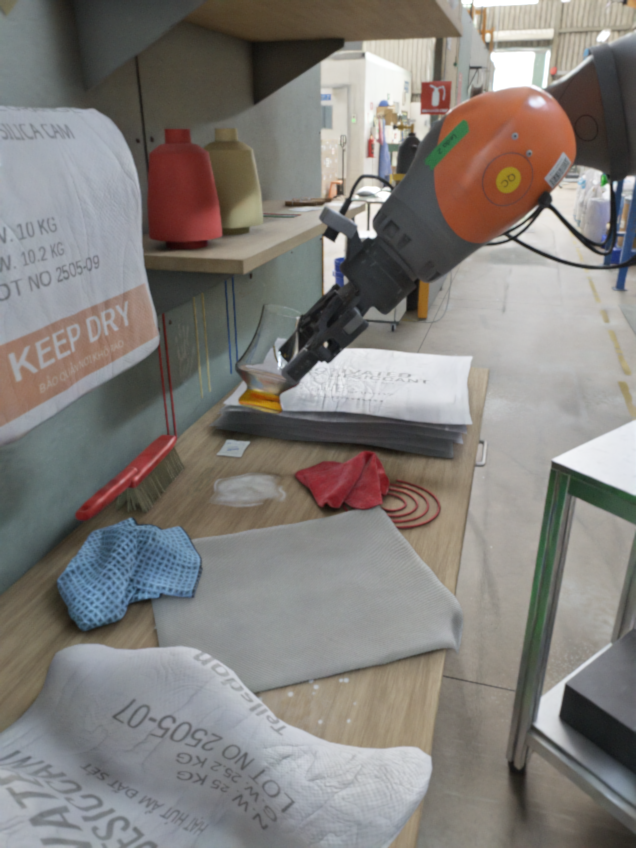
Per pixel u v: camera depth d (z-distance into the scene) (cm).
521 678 138.6
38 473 87.2
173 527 96.2
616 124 63.9
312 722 64.6
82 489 97.1
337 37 131.1
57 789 54.6
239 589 82.9
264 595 81.5
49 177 55.7
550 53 1672.0
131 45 83.8
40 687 68.8
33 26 77.7
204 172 88.7
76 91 86.3
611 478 111.9
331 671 70.2
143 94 101.3
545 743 139.0
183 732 53.6
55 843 48.9
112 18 83.2
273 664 71.0
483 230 65.1
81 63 86.6
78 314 60.1
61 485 92.2
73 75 85.4
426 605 79.7
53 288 56.5
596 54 64.0
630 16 1606.4
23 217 52.5
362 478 104.8
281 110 158.4
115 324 65.8
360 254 68.1
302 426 120.4
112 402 102.2
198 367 121.2
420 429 115.8
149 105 103.2
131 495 100.2
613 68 62.8
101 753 57.7
